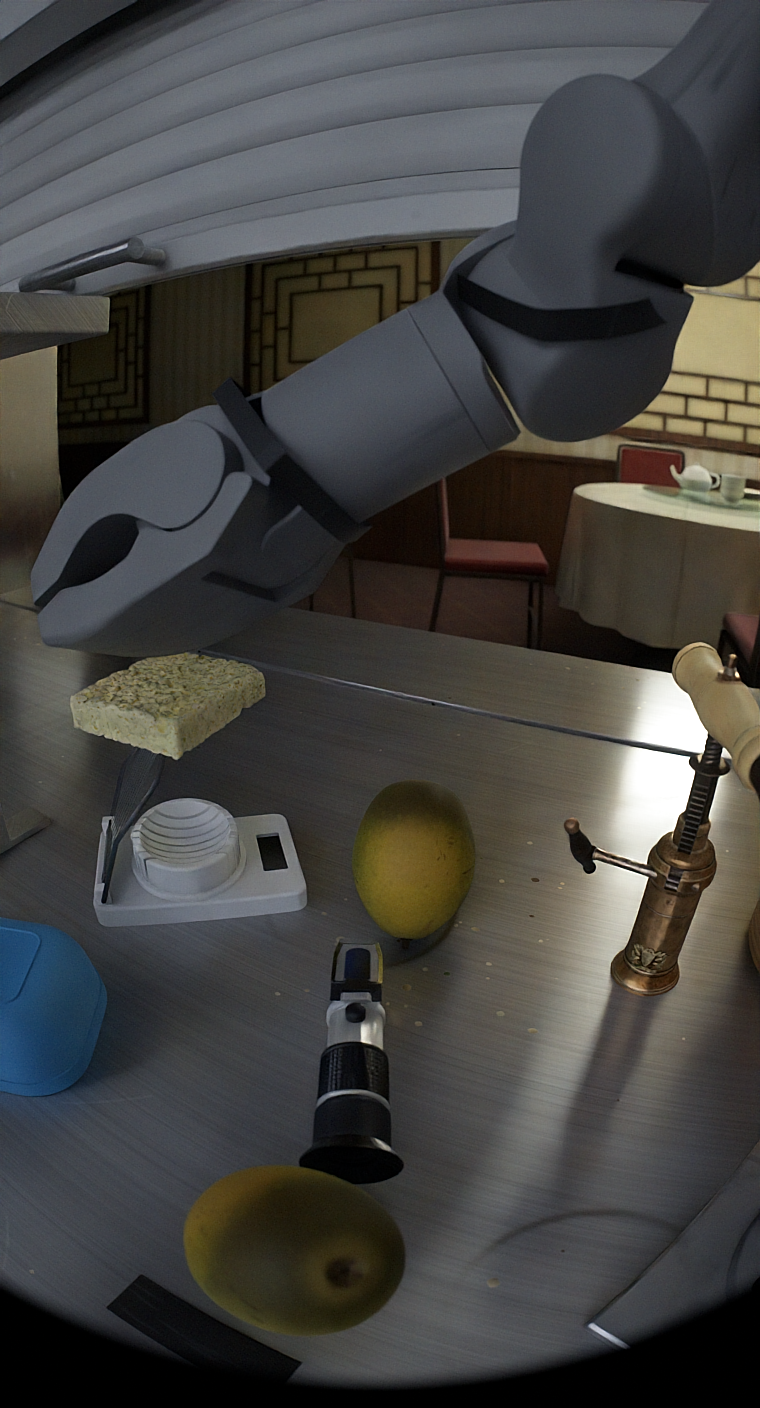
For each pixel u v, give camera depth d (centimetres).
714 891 37.9
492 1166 21.2
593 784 51.6
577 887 39.6
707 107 13.1
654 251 17.2
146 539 24.1
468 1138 22.7
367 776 53.0
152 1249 16.1
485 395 22.1
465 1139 22.7
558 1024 29.0
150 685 33.6
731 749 23.1
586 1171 20.3
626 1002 29.9
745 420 338.4
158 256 54.3
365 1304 11.3
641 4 32.5
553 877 40.7
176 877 35.6
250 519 23.7
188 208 54.8
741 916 35.2
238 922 36.4
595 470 389.4
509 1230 17.9
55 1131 20.9
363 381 22.5
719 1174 18.6
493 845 44.3
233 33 49.1
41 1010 23.7
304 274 435.4
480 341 23.5
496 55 39.2
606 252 17.2
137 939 34.2
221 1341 12.4
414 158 44.3
